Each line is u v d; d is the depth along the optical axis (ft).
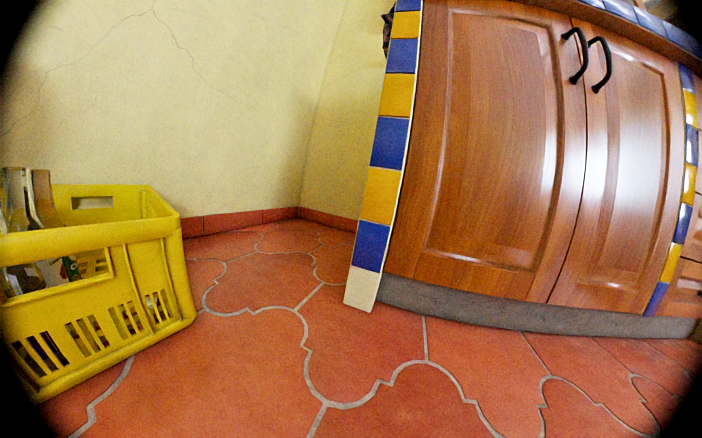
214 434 0.189
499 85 0.658
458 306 0.975
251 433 0.238
